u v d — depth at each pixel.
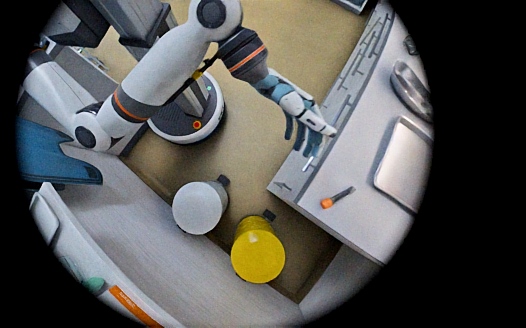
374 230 0.332
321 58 1.411
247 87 1.422
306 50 1.444
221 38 0.225
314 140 0.283
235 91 1.425
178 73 0.256
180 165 1.332
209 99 1.146
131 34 0.483
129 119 0.302
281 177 0.894
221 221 1.206
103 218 0.624
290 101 0.239
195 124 1.109
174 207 0.893
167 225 0.910
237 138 1.332
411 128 0.365
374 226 0.334
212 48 1.549
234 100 1.408
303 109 0.240
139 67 0.261
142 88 0.265
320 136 0.272
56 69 0.319
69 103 0.316
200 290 0.611
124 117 0.297
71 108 0.317
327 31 1.468
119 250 0.540
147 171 1.349
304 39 1.471
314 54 1.427
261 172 1.254
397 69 0.402
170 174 1.324
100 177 0.687
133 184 1.071
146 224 0.789
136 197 0.954
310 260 1.080
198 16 0.207
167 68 0.248
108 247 0.518
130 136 1.308
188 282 0.614
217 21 0.206
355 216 0.345
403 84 0.397
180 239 0.868
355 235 0.336
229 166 1.289
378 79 0.409
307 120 0.245
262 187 1.230
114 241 0.561
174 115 1.149
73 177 0.550
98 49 1.722
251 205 1.210
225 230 1.189
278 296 0.909
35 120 0.667
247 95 1.405
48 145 0.568
